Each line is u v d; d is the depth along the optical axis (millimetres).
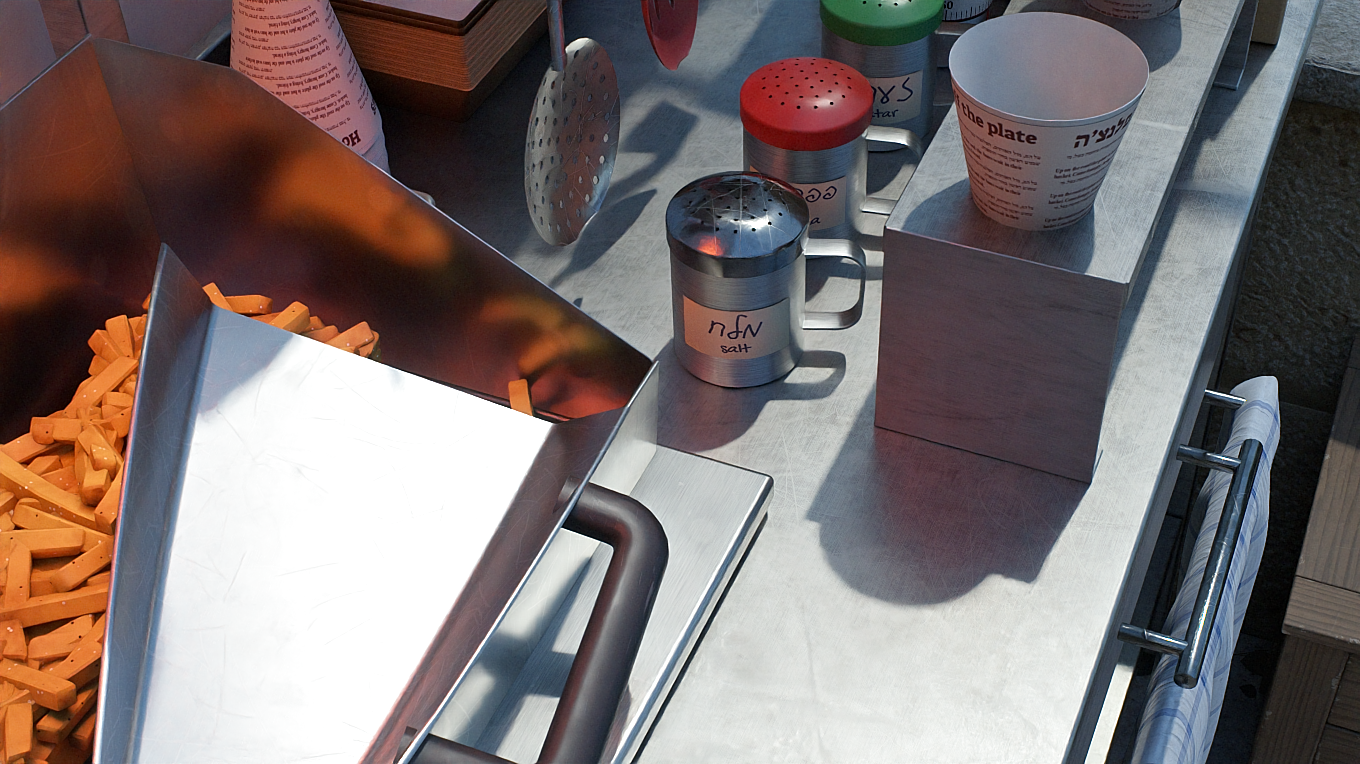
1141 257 818
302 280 895
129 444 691
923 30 1033
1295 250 1604
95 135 861
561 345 849
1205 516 1162
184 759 681
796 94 962
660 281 1002
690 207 896
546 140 912
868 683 797
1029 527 861
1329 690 1397
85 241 869
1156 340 955
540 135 903
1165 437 903
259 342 798
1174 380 932
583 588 812
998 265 817
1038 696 789
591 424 807
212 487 750
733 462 898
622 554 736
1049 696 789
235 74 820
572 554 797
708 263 882
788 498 879
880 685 796
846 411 922
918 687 794
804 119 954
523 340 858
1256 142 1081
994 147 793
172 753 681
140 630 693
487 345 870
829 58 1061
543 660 783
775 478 889
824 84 968
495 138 1106
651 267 1011
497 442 809
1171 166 858
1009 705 786
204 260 916
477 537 777
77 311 873
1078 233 823
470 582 762
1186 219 1029
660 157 1087
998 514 868
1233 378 1721
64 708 699
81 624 732
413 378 814
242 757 689
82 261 870
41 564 760
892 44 1031
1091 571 840
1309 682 1401
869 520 867
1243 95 1117
